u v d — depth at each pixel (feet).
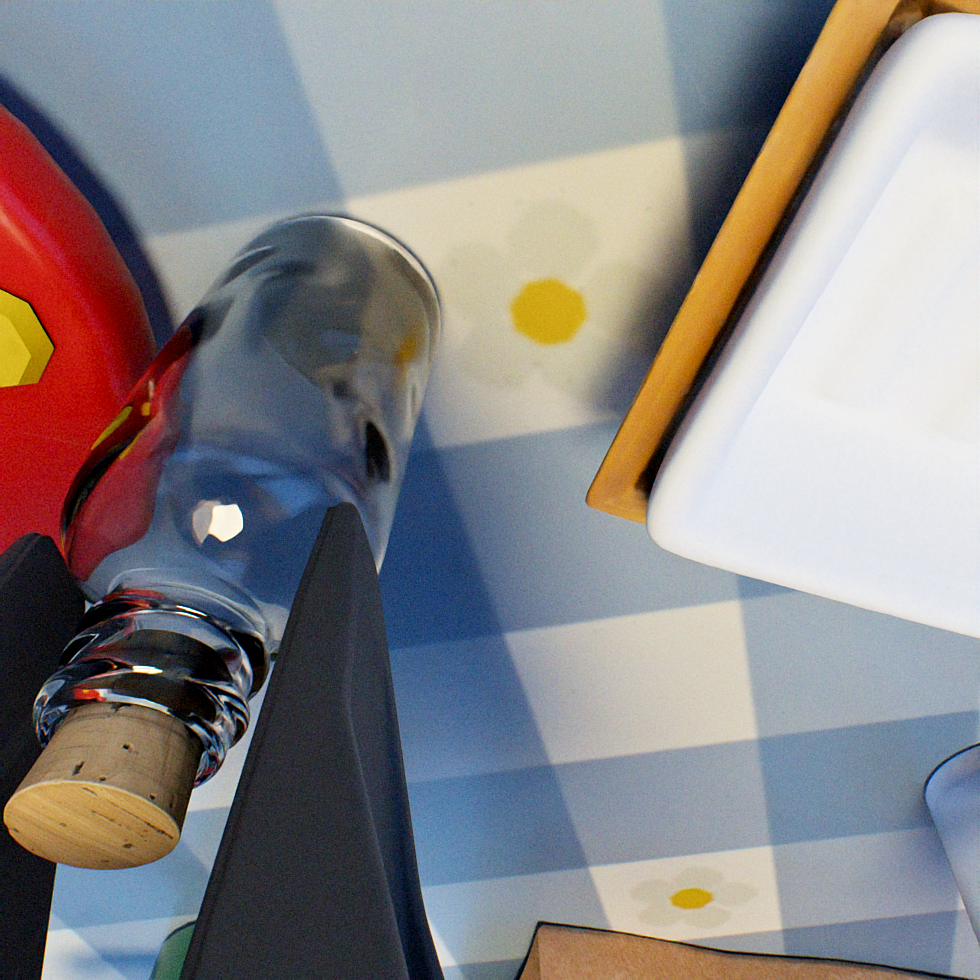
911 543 0.469
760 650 0.722
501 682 0.738
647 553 0.656
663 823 0.869
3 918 0.286
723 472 0.444
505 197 0.494
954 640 0.721
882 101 0.309
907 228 0.429
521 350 0.552
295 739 0.227
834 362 0.470
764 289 0.361
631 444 0.443
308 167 0.482
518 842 0.883
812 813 0.865
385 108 0.465
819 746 0.801
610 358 0.557
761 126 0.475
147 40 0.443
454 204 0.496
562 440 0.594
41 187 0.426
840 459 0.481
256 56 0.448
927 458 0.504
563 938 0.967
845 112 0.354
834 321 0.460
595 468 0.608
